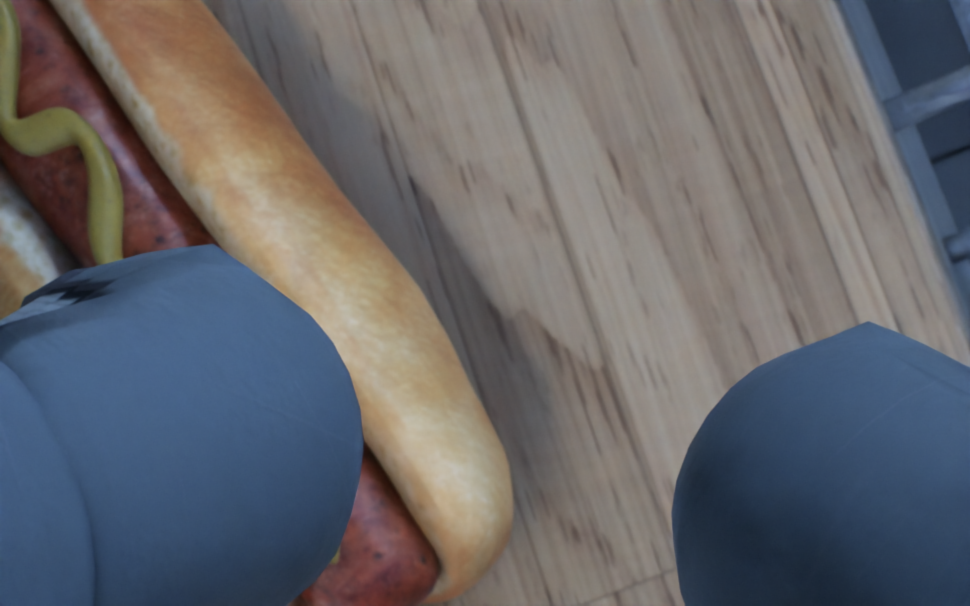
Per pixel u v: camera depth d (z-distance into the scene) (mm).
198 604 96
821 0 449
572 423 445
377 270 429
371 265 429
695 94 452
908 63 1344
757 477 99
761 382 102
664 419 440
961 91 717
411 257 461
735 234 444
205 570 96
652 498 438
